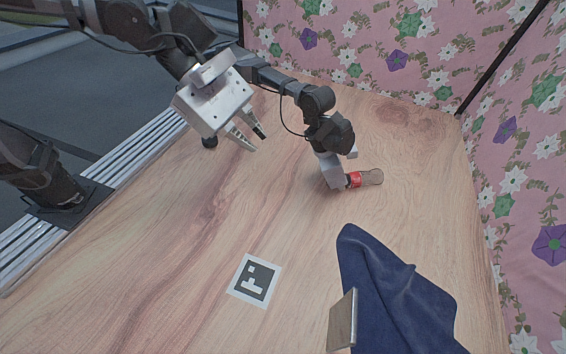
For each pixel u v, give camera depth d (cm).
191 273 51.0
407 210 68.0
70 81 232.4
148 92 233.3
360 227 62.7
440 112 105.7
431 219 66.7
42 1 29.4
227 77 44.1
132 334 43.2
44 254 49.3
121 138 188.5
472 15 80.8
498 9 77.6
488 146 76.6
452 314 50.7
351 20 93.9
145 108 216.4
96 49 280.0
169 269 51.1
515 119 68.5
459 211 69.6
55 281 47.5
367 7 89.2
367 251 55.6
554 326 41.4
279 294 50.0
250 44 115.3
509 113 72.0
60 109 203.9
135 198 61.7
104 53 275.7
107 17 32.1
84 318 44.0
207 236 56.9
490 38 83.4
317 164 76.5
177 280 49.8
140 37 35.0
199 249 54.6
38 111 199.4
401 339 46.7
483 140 80.4
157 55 38.5
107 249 52.6
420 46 92.1
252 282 51.1
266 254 55.4
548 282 44.8
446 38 87.6
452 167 82.2
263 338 44.7
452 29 85.2
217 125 40.5
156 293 47.9
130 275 49.6
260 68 57.0
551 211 48.9
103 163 65.0
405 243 60.9
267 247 56.6
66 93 219.3
